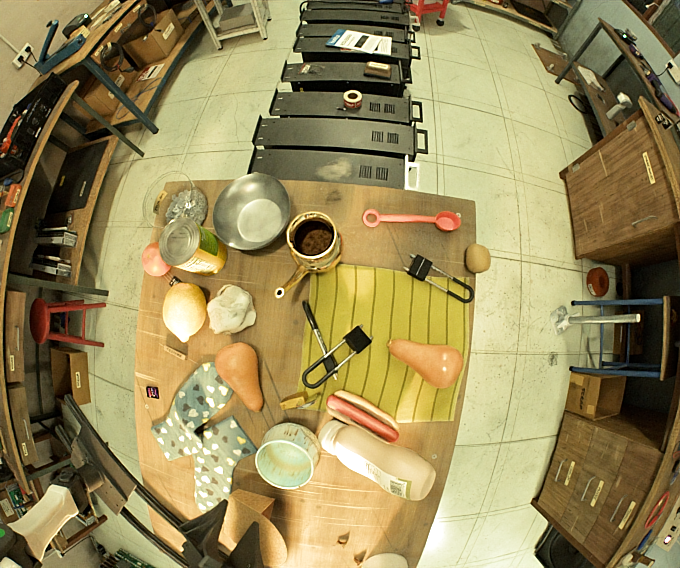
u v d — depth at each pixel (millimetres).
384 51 917
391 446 310
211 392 421
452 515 1102
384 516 387
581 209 1138
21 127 510
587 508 638
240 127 1433
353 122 877
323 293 443
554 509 851
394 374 423
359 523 387
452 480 1137
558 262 1260
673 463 312
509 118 1388
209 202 474
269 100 1453
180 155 1430
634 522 329
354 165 853
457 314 430
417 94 1423
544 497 975
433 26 1532
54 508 182
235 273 454
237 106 1459
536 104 1404
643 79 562
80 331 1315
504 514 1076
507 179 1331
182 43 1360
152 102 1317
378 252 450
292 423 384
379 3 996
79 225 1103
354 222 458
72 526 935
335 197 465
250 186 446
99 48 700
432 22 1541
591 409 927
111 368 1277
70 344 1307
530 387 1183
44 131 639
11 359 601
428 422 410
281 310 443
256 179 435
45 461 976
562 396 1161
